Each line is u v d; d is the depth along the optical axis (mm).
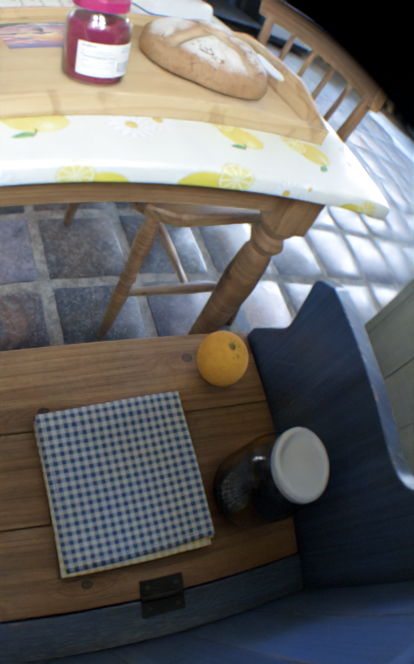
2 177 361
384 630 214
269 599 509
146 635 504
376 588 335
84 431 576
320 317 454
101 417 580
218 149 367
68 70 383
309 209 467
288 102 408
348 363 411
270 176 358
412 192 1536
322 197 372
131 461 568
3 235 1256
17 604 522
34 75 394
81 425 577
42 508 562
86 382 617
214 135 376
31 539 549
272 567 524
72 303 1177
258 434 590
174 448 568
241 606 509
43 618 518
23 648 503
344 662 202
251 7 1878
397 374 661
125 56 350
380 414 362
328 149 393
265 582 518
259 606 507
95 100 357
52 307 1175
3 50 419
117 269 1216
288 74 376
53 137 362
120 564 524
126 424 579
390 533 338
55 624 513
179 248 1247
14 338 1143
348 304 406
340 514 438
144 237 814
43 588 528
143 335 1146
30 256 1229
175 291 986
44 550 544
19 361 627
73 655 502
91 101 358
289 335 531
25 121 371
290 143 386
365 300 1213
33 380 618
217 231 1278
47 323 1160
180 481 554
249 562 529
